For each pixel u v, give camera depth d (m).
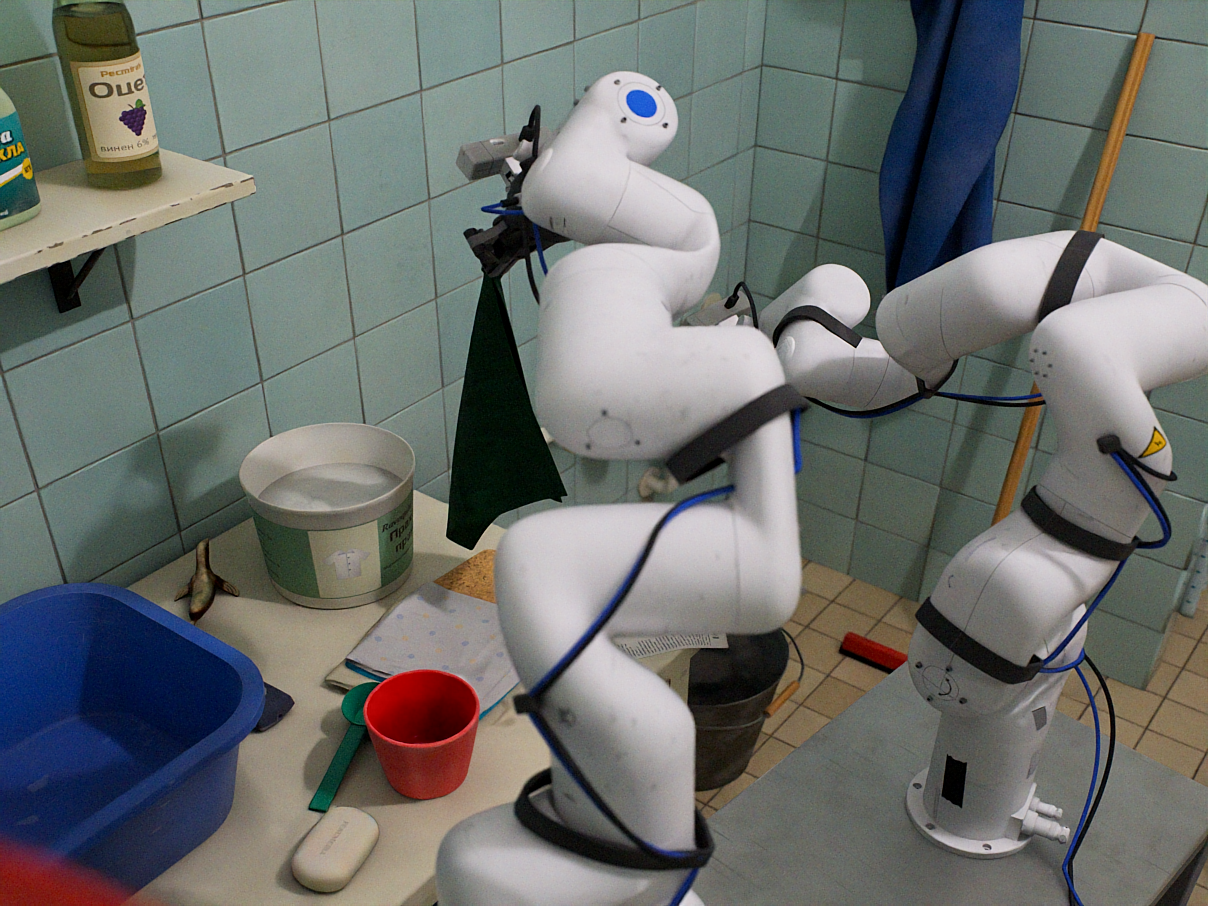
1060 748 1.401
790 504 0.756
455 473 1.389
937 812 1.291
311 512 1.403
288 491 1.520
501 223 1.143
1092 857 1.276
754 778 2.246
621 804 0.755
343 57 1.517
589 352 0.765
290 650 1.443
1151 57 1.900
